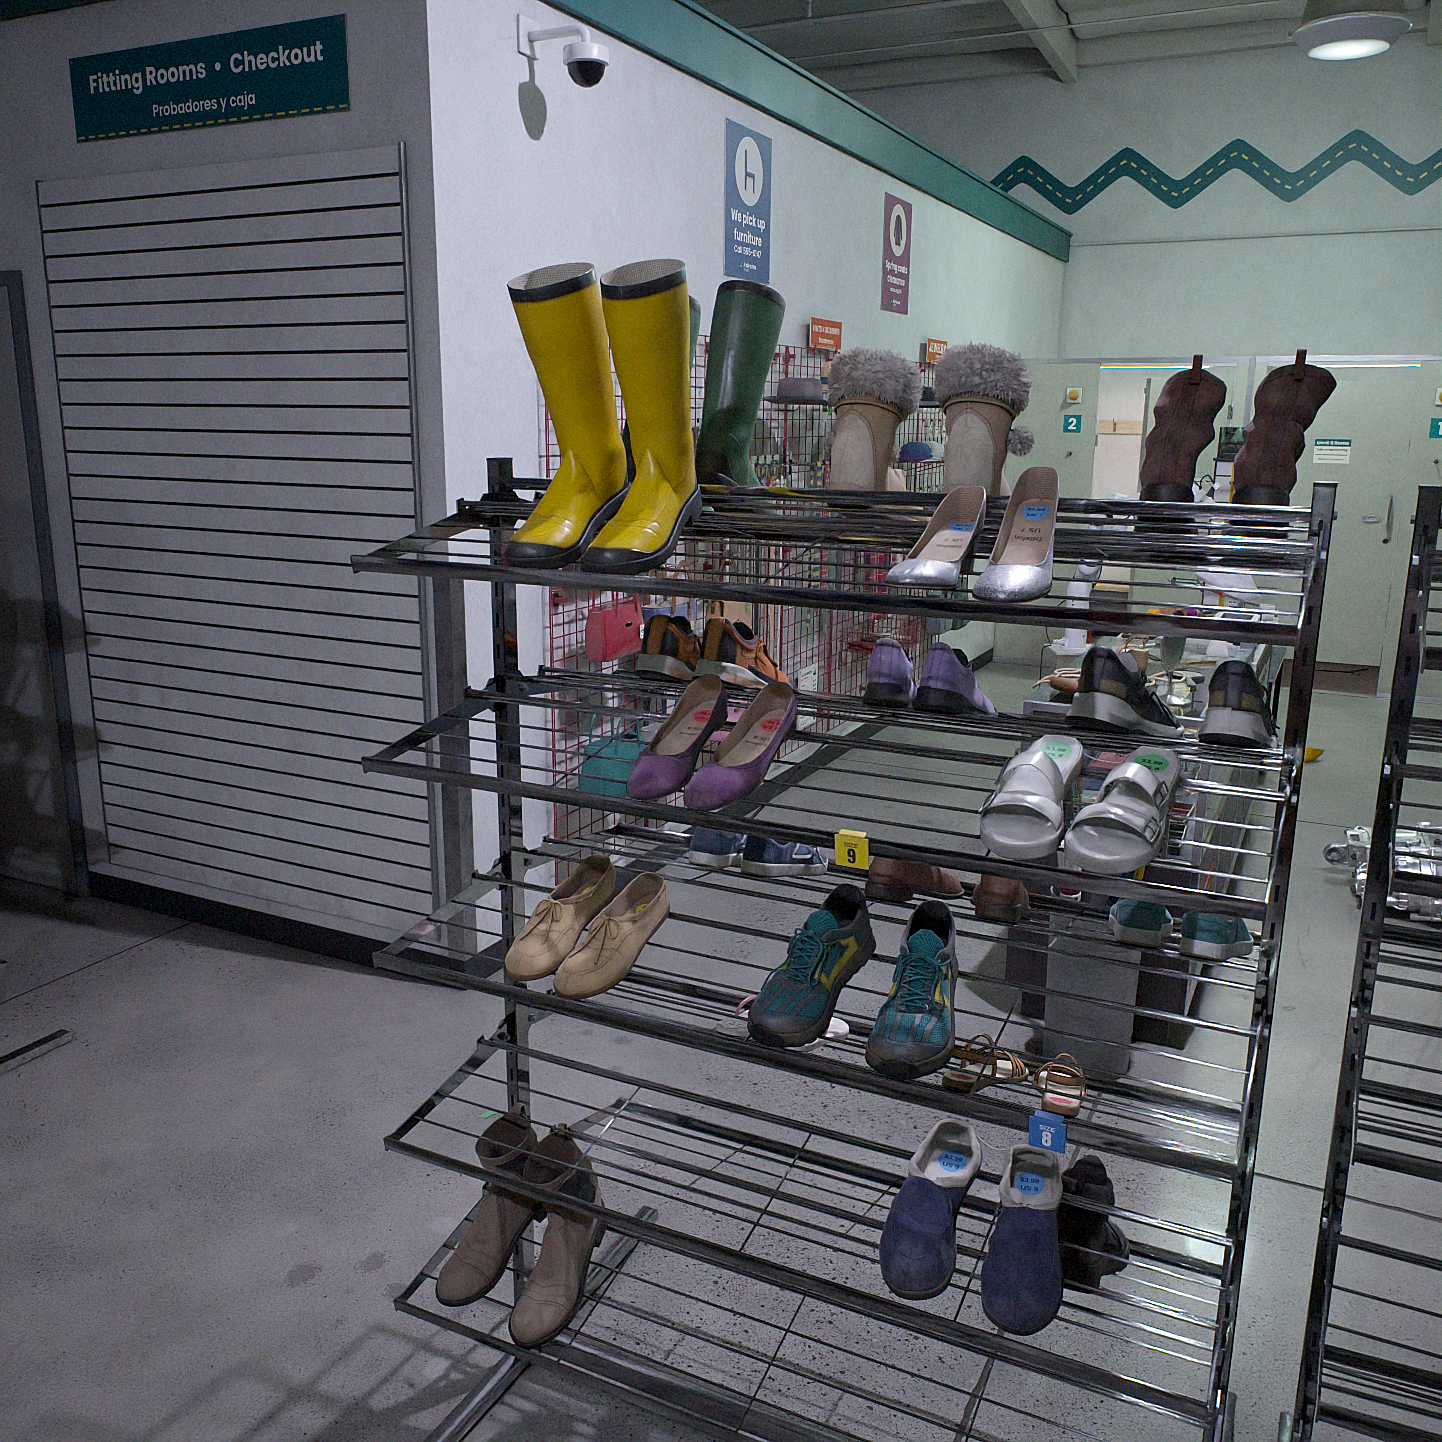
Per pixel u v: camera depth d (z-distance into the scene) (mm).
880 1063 1560
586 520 1720
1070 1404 2329
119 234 3939
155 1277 2644
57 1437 2232
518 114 3708
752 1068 3512
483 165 3594
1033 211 8824
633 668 4672
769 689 1787
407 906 3978
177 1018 3766
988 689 8403
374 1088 3389
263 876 4241
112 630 4325
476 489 3731
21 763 4684
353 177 3524
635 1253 2735
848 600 1447
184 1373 2382
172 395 3979
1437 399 7802
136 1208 2871
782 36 9585
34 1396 2323
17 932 4370
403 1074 3462
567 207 3978
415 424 3593
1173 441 1677
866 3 8847
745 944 4331
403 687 3803
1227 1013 3865
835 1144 3151
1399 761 1519
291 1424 2265
